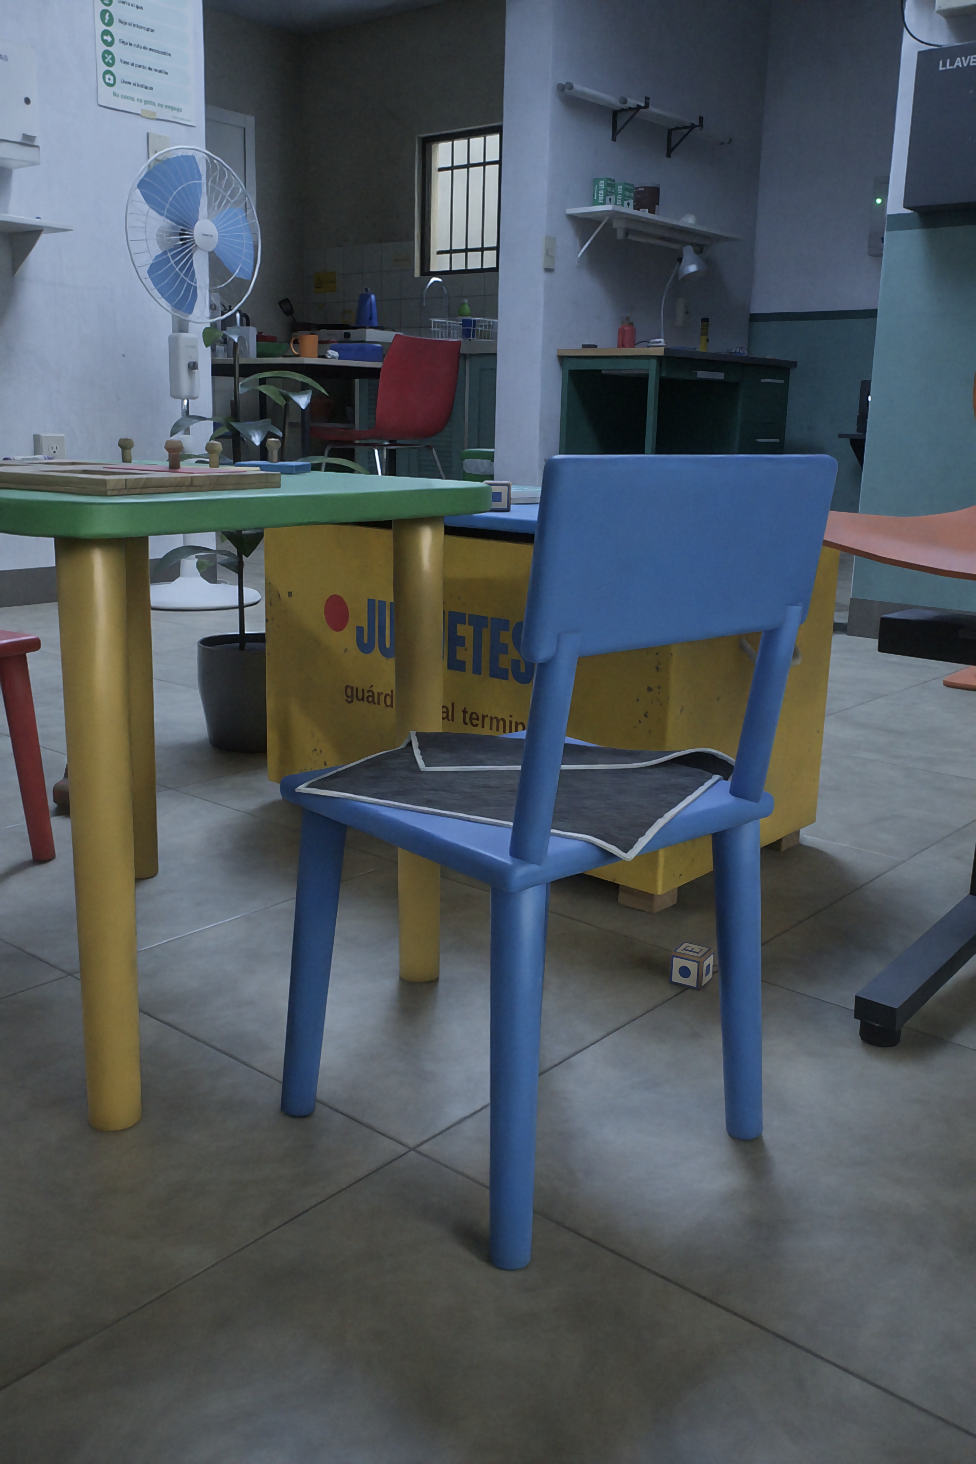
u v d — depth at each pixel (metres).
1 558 3.513
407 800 0.910
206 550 2.059
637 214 5.038
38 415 3.523
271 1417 0.722
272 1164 0.964
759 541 0.851
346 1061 1.120
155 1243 0.870
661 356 4.954
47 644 3.014
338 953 1.342
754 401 5.452
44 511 0.849
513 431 5.241
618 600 0.778
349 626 1.686
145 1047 1.135
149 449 3.808
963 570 1.067
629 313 5.484
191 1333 0.786
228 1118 1.025
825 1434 0.721
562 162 4.987
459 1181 0.949
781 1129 1.031
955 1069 1.134
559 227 5.041
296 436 7.730
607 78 5.105
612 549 0.759
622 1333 0.796
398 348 4.964
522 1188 0.840
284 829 1.733
